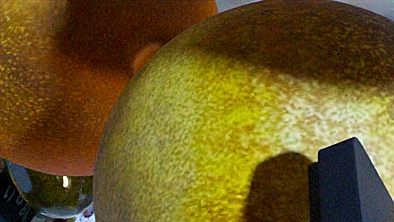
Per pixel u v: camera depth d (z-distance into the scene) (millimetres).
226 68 163
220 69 163
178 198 152
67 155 244
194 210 149
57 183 372
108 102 236
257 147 153
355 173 128
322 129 154
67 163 248
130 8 233
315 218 127
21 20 230
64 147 241
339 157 132
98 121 237
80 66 231
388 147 154
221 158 153
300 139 153
